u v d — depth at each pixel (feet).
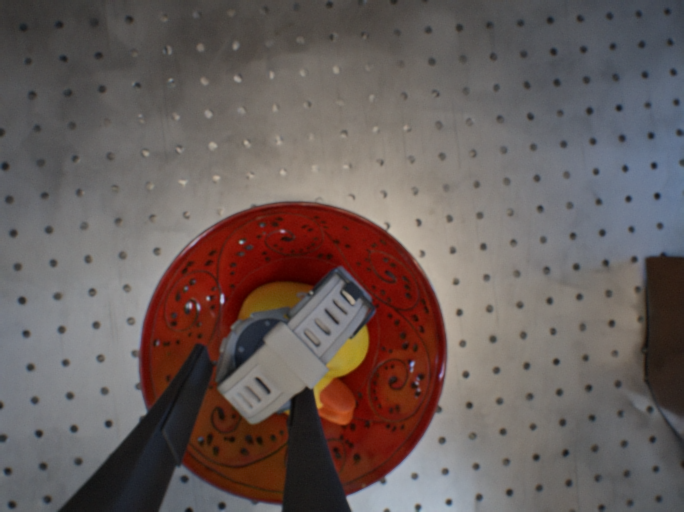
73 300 0.880
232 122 0.900
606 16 0.975
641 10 0.964
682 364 0.884
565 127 0.954
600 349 0.964
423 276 0.710
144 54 0.886
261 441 0.791
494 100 0.941
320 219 0.745
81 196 0.896
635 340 0.970
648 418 0.974
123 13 0.882
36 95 0.890
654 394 0.960
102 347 0.885
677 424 0.937
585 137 0.957
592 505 0.966
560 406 0.959
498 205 0.944
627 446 0.971
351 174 0.919
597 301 0.963
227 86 0.899
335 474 0.308
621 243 0.966
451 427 0.941
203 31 0.894
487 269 0.943
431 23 0.929
